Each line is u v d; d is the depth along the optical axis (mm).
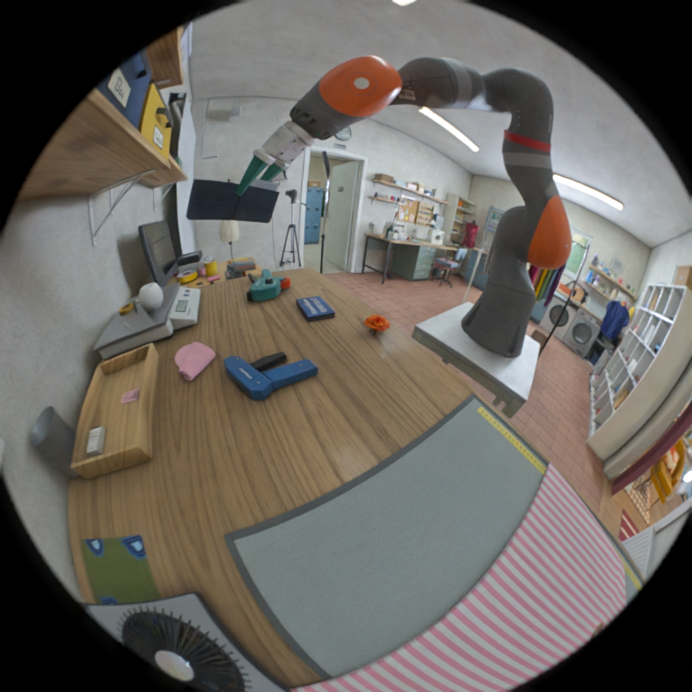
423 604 102
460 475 234
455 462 250
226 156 1491
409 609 99
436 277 4345
